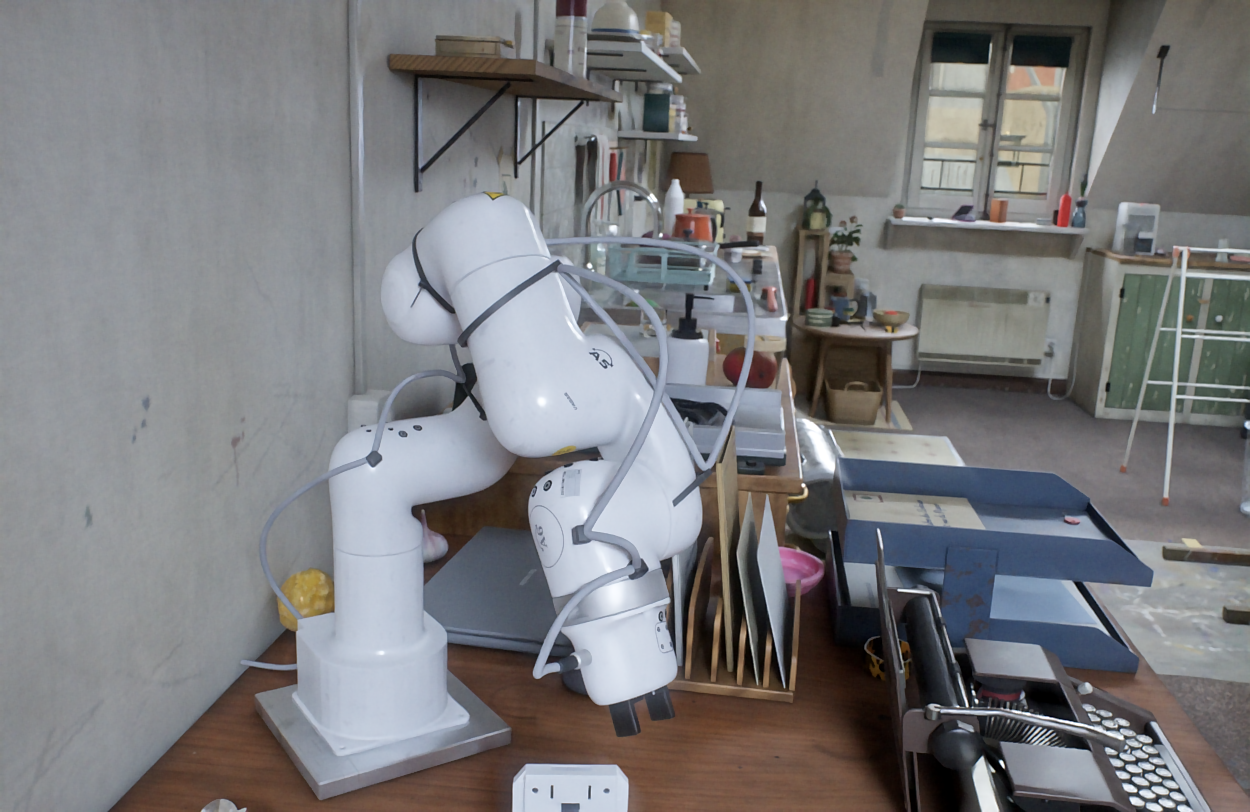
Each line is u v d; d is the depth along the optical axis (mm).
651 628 750
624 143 4160
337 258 1377
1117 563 1226
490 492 1653
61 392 837
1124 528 4060
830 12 5233
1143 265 5575
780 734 1089
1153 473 4800
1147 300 5614
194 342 1034
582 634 734
